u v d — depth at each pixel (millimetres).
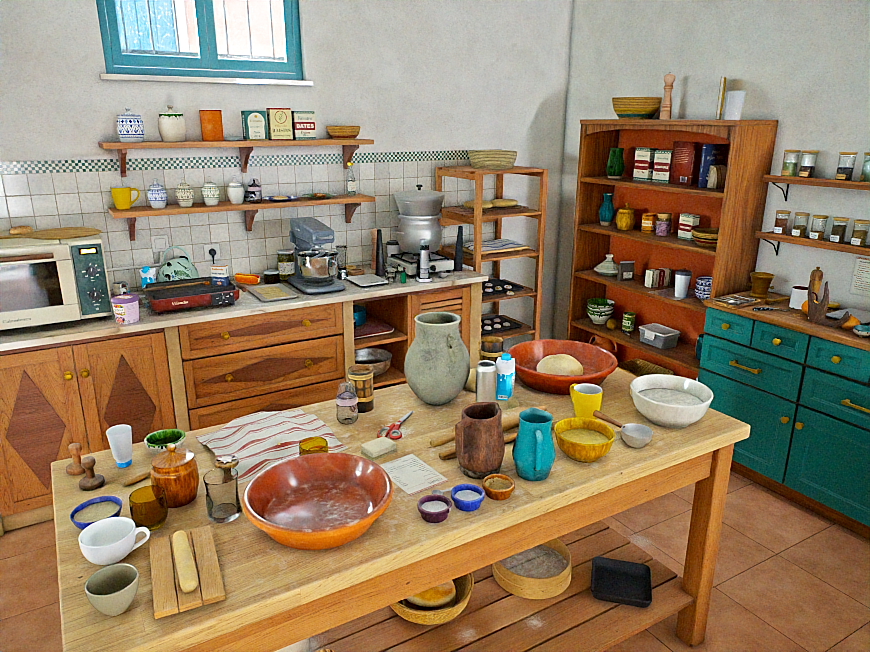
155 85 3274
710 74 3610
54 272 2780
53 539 2870
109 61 3192
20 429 2822
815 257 3267
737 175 3269
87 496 1670
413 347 2126
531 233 4741
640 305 4280
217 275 3211
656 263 4115
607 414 2136
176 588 1305
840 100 3059
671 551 2799
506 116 4372
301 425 1992
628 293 4354
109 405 2982
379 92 3877
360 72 3787
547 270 4912
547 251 4863
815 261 3270
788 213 3250
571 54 4487
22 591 2559
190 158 3440
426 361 2078
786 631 2369
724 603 2502
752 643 2314
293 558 1436
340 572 1394
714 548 2193
